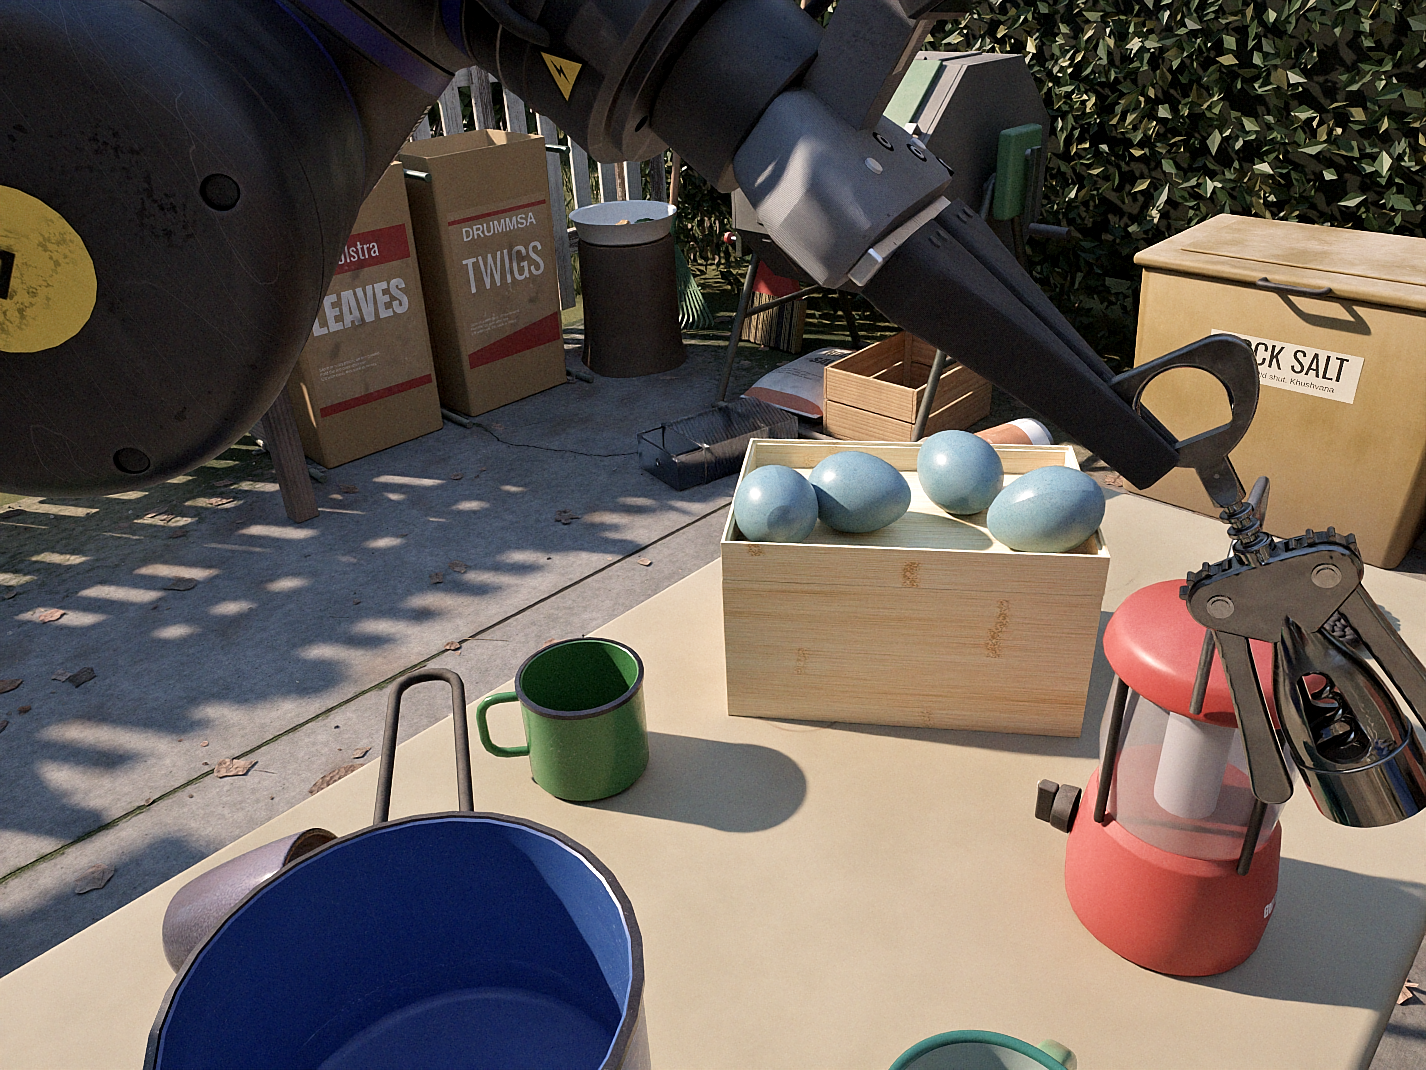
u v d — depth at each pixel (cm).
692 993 58.1
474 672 206.2
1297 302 213.6
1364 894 61.9
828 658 74.9
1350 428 216.5
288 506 264.0
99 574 246.5
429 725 192.6
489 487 277.6
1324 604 31.8
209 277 19.2
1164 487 251.7
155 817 174.8
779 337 357.5
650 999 57.9
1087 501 68.7
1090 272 318.1
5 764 188.3
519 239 310.6
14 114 17.4
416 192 291.8
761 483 71.9
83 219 18.3
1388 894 61.8
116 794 180.1
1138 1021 55.4
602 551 245.5
